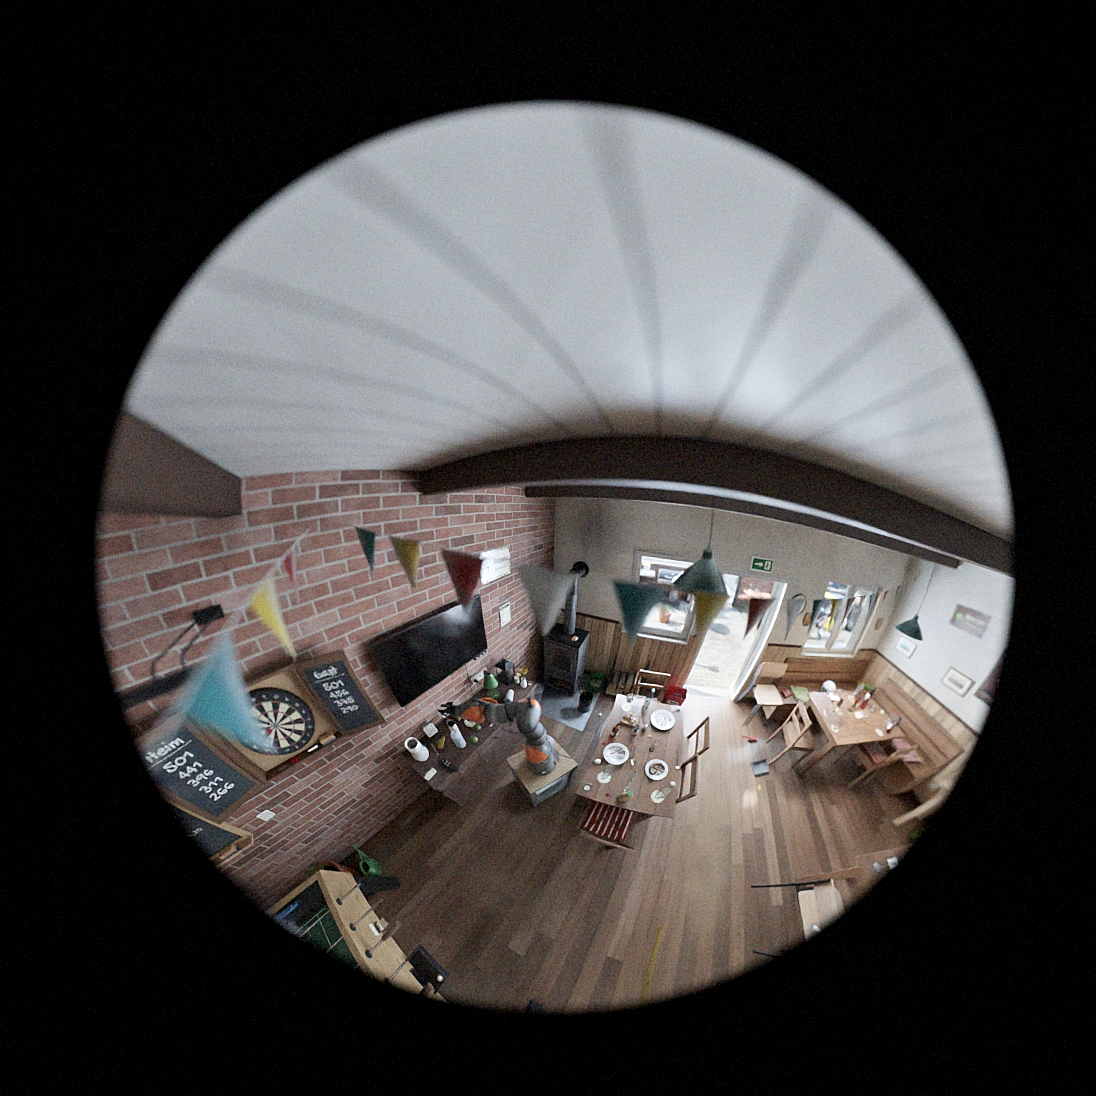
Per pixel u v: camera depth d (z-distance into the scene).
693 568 0.923
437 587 1.327
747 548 1.750
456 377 0.258
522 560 2.266
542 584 0.615
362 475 0.741
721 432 0.384
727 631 3.867
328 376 0.120
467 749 1.106
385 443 0.500
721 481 0.465
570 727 2.101
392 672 0.922
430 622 1.210
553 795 1.184
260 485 0.263
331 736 0.443
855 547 0.836
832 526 0.750
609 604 2.709
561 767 1.105
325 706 0.471
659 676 1.987
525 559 2.317
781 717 1.248
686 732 1.748
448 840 0.538
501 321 0.143
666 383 0.257
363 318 0.067
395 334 0.114
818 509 0.300
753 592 4.229
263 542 0.316
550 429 0.580
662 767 0.969
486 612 1.833
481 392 0.329
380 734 0.784
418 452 0.691
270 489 0.313
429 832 0.554
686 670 2.339
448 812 0.817
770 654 1.683
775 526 1.515
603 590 2.710
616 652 2.801
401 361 0.171
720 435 0.404
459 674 1.547
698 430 0.420
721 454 0.444
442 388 0.285
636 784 0.876
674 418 0.392
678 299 0.081
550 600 0.622
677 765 0.951
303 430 0.208
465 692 1.614
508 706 1.018
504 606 2.058
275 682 0.285
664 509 2.154
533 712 0.953
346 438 0.356
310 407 0.158
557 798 1.149
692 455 0.489
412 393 0.273
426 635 1.180
